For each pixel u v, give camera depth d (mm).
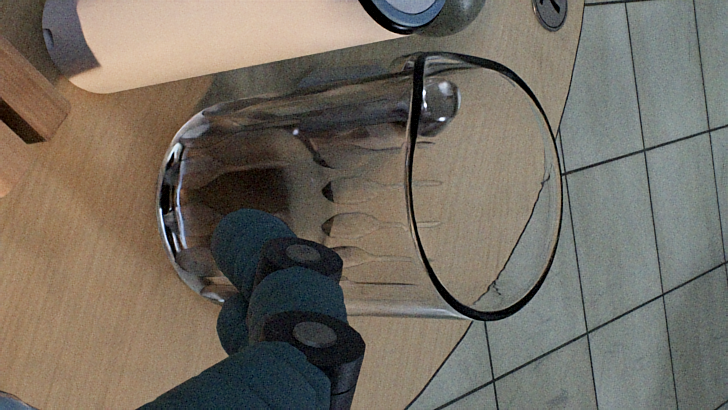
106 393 426
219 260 164
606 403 2105
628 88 2212
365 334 534
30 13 408
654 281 2260
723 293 2491
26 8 407
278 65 499
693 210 2399
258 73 490
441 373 1745
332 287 149
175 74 386
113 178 432
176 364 451
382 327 544
